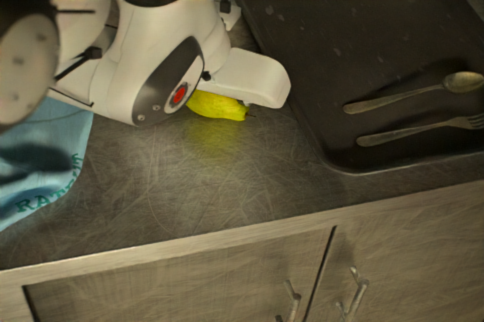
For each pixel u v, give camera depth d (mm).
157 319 1190
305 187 1063
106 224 1013
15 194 1028
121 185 1052
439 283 1363
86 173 1061
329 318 1362
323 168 1085
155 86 807
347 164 1086
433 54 1229
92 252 986
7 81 428
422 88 1161
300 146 1107
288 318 1208
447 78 1182
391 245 1185
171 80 814
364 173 1055
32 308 1106
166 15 793
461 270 1341
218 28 901
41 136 1091
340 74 1192
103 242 996
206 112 1097
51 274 996
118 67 806
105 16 632
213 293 1164
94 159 1076
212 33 887
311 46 1227
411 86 1184
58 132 1096
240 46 1224
